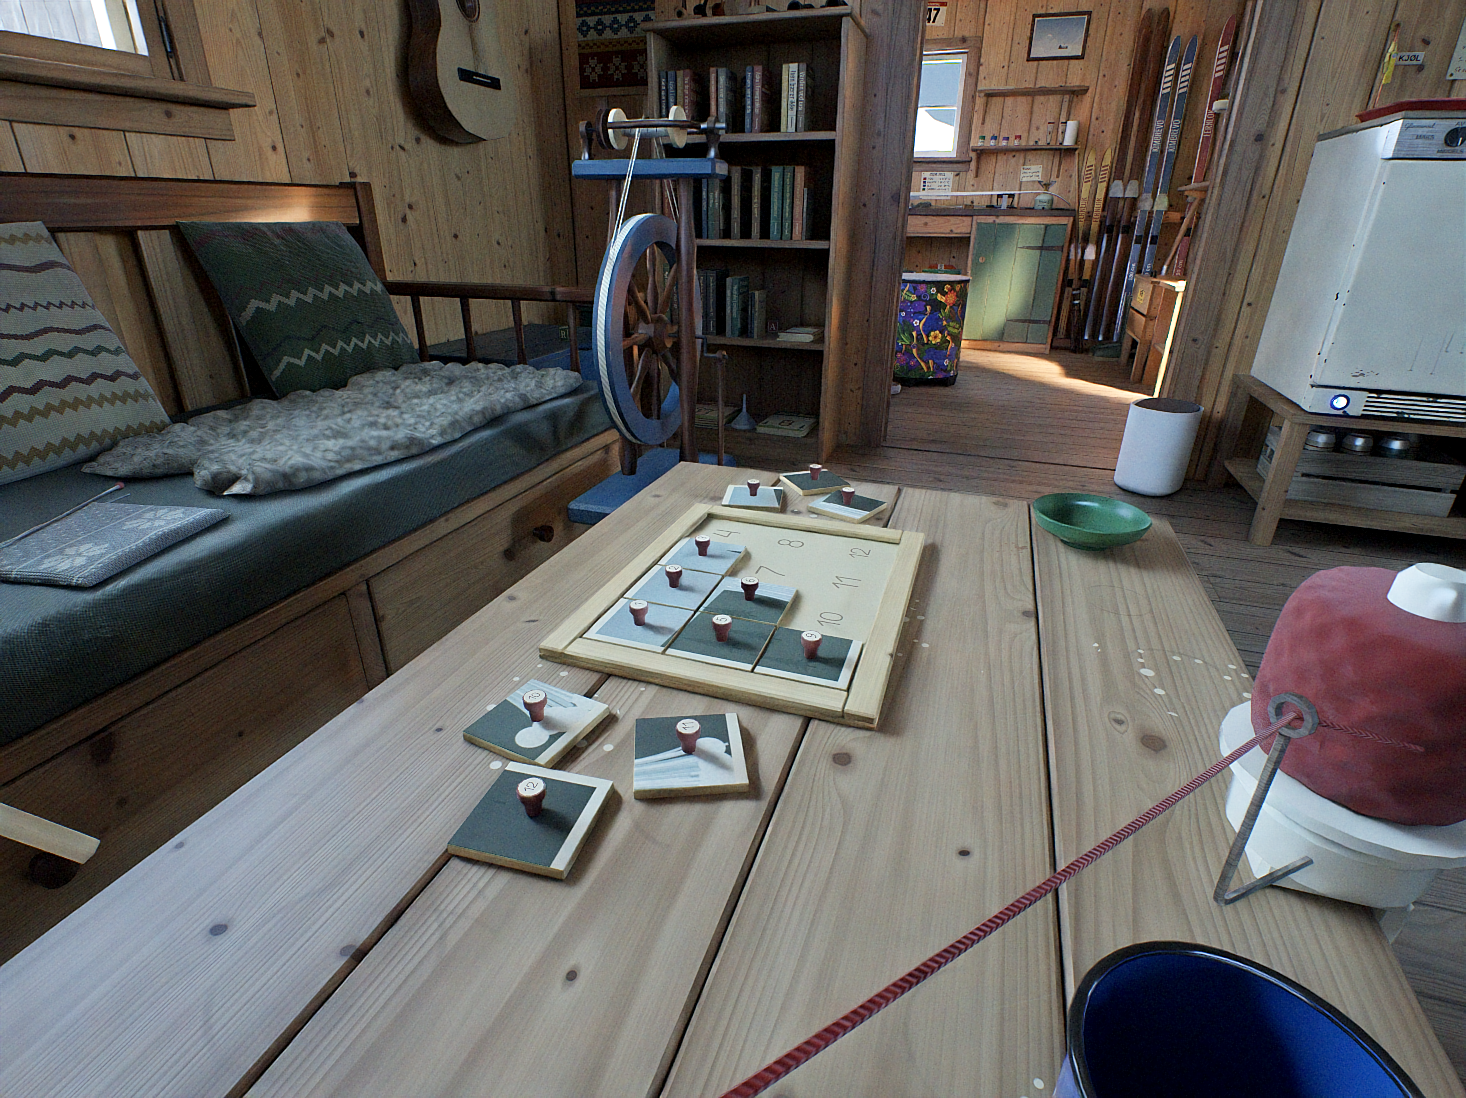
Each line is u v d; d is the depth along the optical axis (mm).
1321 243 1793
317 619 966
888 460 2583
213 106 1459
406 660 1140
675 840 355
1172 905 321
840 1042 267
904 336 3617
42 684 677
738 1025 272
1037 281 4569
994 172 4892
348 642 1023
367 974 289
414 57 1854
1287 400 1907
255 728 899
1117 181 4525
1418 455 2012
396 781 390
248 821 362
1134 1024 222
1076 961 297
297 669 947
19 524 889
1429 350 1614
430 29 1847
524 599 578
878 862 343
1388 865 291
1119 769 402
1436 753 265
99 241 1318
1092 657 507
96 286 1268
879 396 2645
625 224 1186
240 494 991
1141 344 3854
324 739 420
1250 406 2285
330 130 1738
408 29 1910
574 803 368
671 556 629
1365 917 315
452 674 482
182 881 328
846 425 2744
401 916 315
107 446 1130
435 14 1837
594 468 1626
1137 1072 231
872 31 2227
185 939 301
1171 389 2340
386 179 1919
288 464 986
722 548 645
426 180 2052
